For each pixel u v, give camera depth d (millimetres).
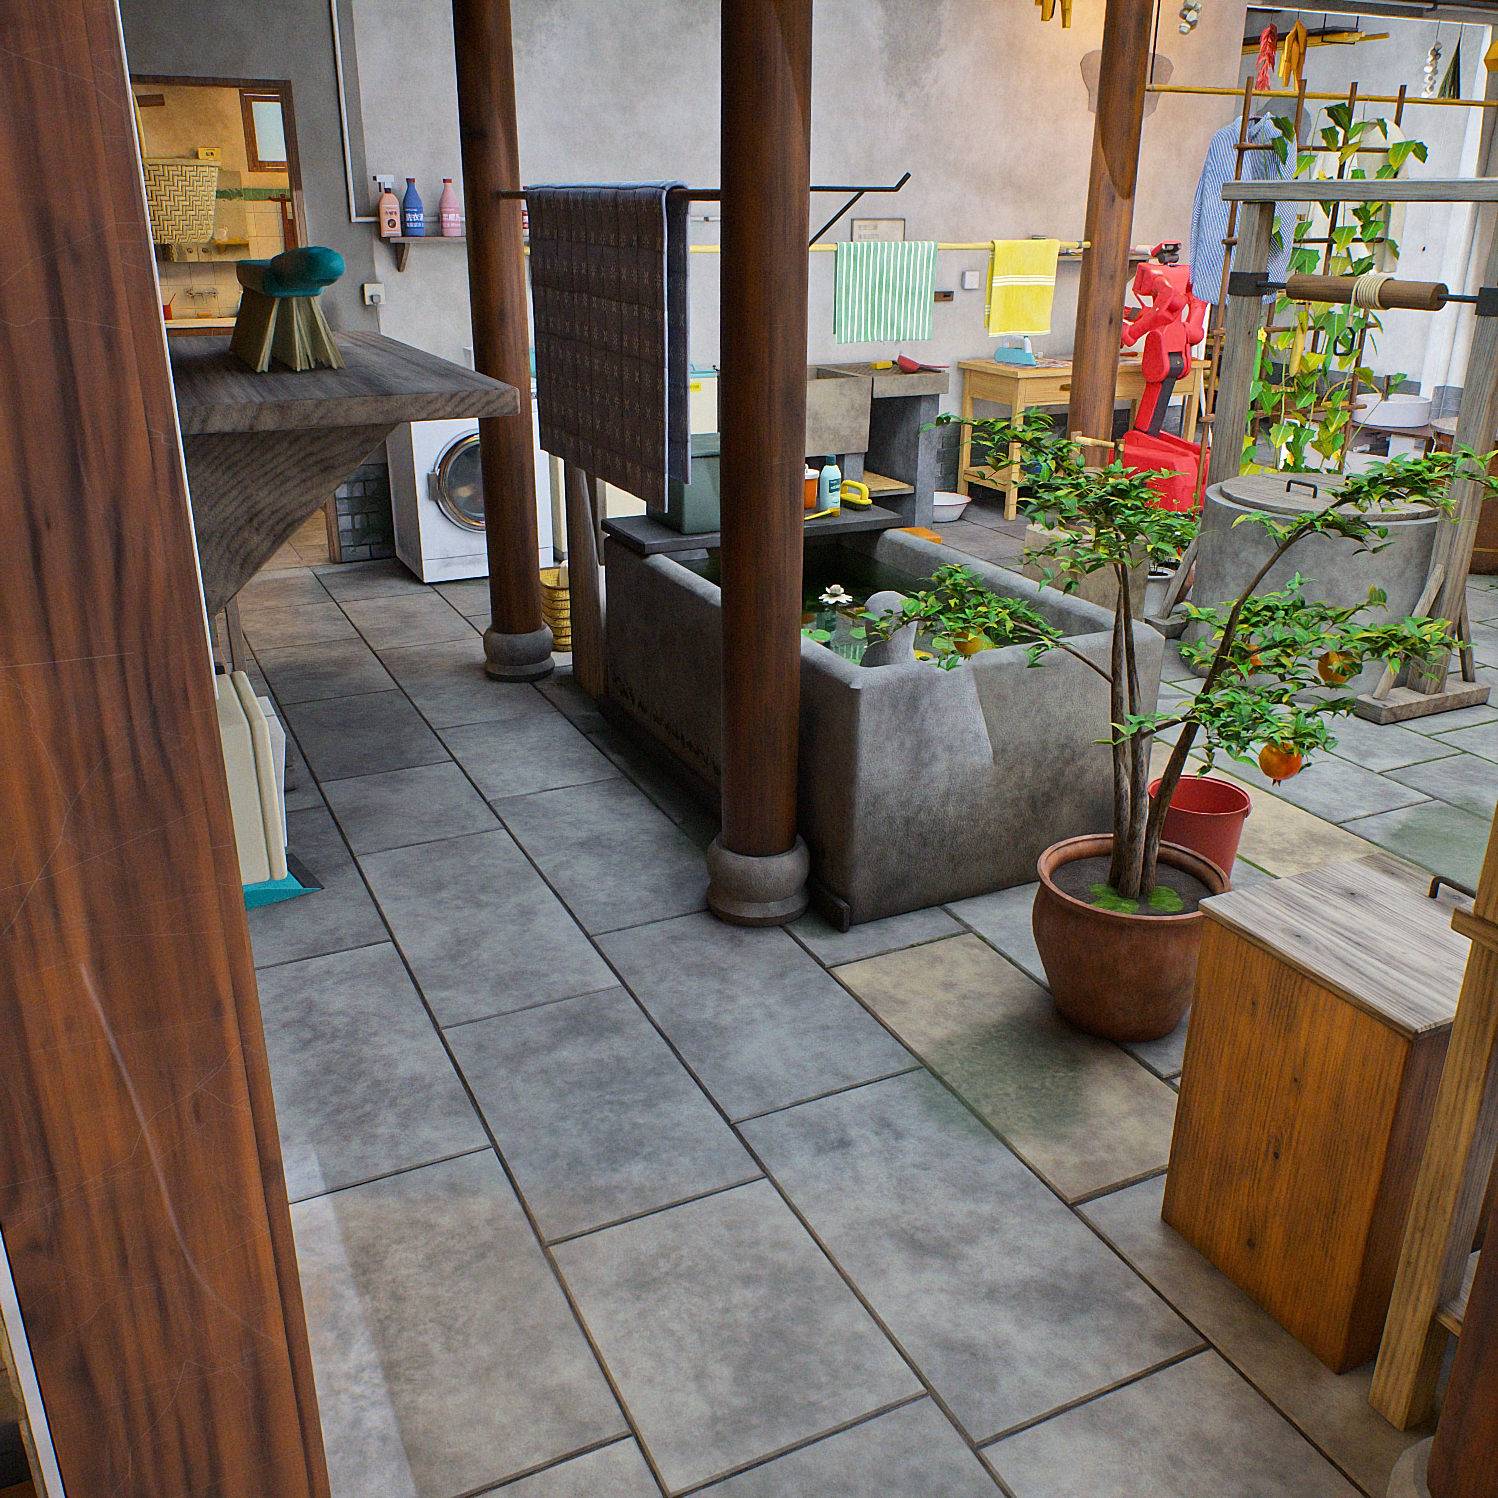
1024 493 8068
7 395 449
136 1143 556
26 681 480
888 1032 2852
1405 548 4531
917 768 3181
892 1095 2644
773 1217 2325
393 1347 2059
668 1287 2175
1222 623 2801
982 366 7334
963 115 7092
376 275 6116
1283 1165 2046
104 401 462
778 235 2718
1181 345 7182
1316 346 5927
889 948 3164
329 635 5399
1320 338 10152
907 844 3245
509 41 4218
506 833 3727
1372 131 5763
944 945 3176
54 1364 573
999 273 5288
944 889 3345
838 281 5011
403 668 5026
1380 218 5842
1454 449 4358
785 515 2933
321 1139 2512
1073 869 2910
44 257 441
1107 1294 2166
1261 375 5856
